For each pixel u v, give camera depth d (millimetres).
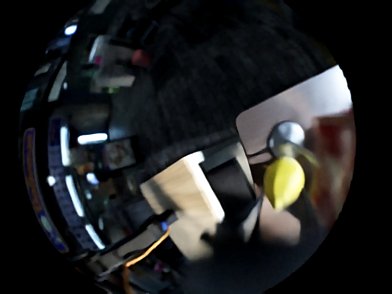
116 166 1653
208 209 248
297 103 99
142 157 2046
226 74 827
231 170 688
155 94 1527
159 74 1419
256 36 504
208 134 1052
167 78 1322
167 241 1719
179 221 343
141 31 1508
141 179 2291
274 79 561
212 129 1016
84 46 945
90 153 2563
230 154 781
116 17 724
